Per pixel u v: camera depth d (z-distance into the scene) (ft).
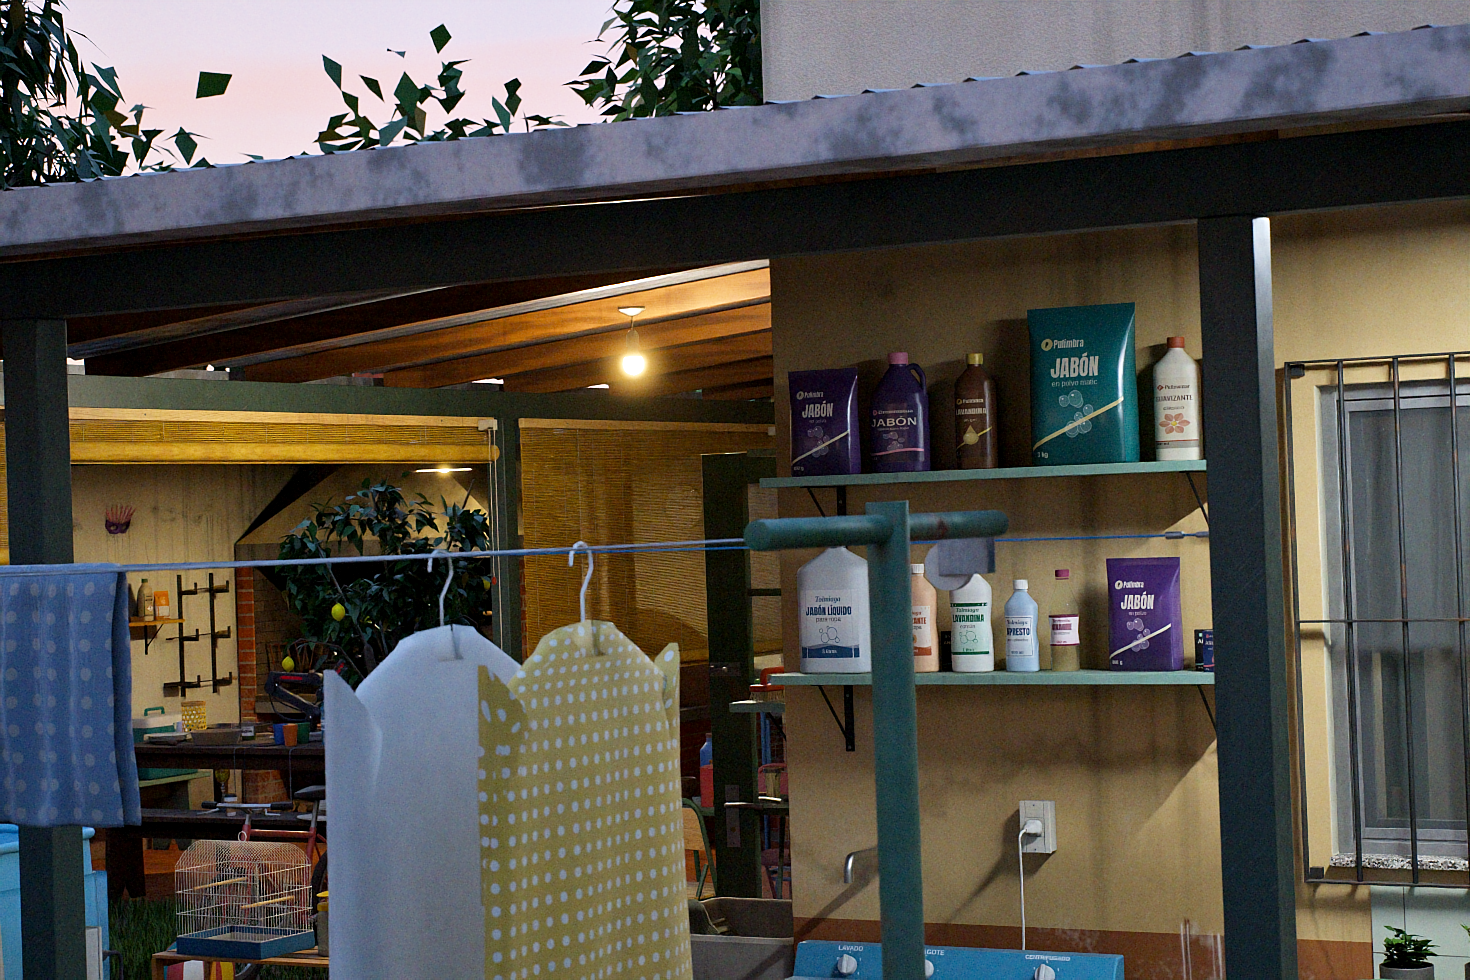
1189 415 19.518
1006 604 20.047
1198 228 12.593
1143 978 19.979
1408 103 10.888
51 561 15.935
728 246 13.782
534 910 10.218
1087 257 20.135
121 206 13.927
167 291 15.474
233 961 27.064
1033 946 20.381
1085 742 20.174
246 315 27.079
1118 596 19.675
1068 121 11.517
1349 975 19.265
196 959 27.281
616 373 34.731
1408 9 19.015
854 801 21.065
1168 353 19.625
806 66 21.207
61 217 14.113
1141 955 19.985
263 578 56.616
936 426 20.715
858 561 20.594
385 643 41.743
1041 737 20.336
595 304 28.739
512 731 10.098
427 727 10.755
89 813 12.852
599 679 10.655
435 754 10.791
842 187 13.480
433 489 54.806
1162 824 19.900
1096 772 20.135
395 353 29.942
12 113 41.687
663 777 11.018
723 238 13.795
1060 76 11.532
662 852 10.983
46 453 15.931
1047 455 19.813
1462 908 18.865
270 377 30.744
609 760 10.666
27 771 13.051
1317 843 19.363
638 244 14.028
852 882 19.978
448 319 29.244
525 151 12.786
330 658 58.063
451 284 14.696
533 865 10.216
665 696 11.087
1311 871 19.315
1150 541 19.924
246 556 56.368
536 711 10.261
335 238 14.924
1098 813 20.131
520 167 12.800
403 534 39.970
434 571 40.260
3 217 14.297
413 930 10.635
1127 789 20.024
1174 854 19.859
